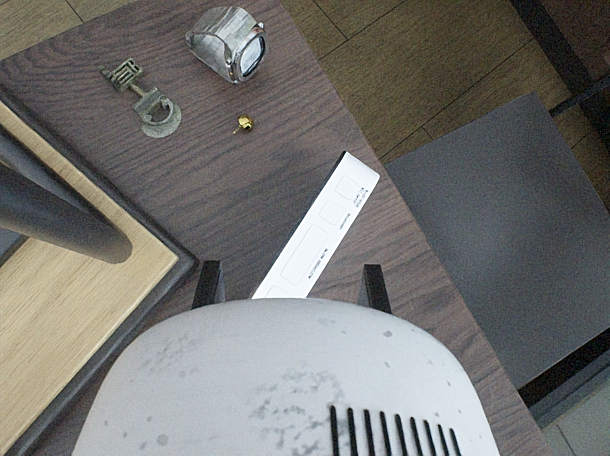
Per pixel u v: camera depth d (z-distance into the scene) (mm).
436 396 68
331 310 77
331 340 70
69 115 357
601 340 1113
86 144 355
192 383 65
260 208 361
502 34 1286
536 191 708
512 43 1284
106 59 368
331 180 297
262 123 373
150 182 355
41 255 294
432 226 680
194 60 376
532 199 705
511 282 678
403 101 1215
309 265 287
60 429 318
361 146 379
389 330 76
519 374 656
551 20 1215
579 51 1182
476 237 684
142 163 357
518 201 702
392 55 1235
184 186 358
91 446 64
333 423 58
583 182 720
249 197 362
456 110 1228
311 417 59
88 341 289
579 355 1106
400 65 1233
